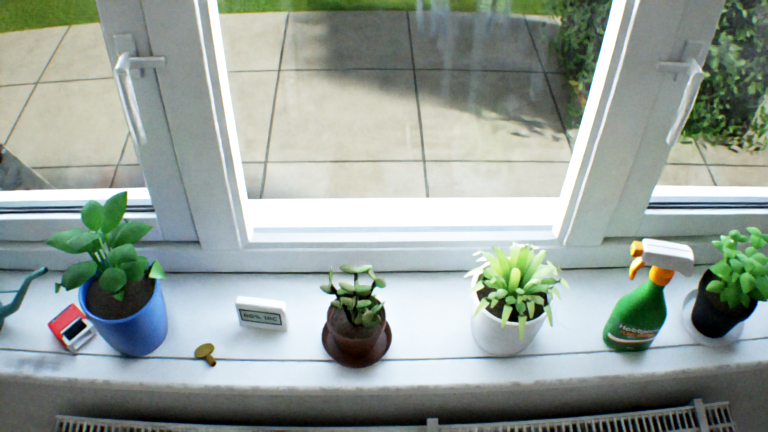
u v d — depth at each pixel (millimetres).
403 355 987
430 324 1025
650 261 852
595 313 1044
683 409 1090
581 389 1094
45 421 1165
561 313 1043
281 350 986
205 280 1067
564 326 1027
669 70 788
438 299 1057
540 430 1070
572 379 965
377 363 977
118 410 1113
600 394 1115
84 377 934
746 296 925
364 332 945
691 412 1092
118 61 751
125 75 747
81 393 1066
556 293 907
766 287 867
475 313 906
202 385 941
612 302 1058
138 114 797
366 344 943
